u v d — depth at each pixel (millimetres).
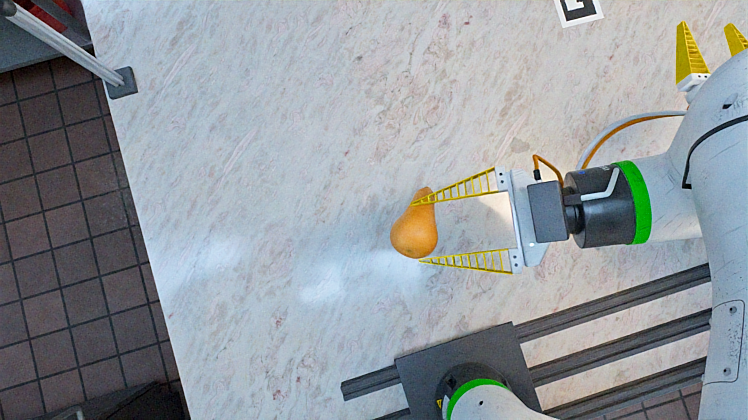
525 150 827
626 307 770
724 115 312
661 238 432
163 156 818
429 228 522
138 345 1482
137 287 1502
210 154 819
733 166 290
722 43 854
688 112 362
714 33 856
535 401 746
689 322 769
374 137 826
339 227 809
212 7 848
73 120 1558
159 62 836
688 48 635
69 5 1407
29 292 1496
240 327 788
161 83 832
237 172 817
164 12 846
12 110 1559
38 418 1293
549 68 844
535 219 413
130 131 822
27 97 1564
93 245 1514
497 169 498
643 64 848
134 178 813
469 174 822
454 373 730
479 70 842
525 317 796
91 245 1514
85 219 1523
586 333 795
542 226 409
